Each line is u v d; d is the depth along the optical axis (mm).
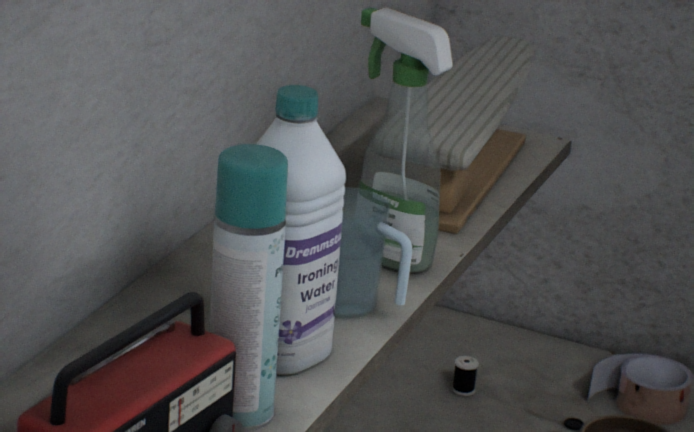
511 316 2395
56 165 1444
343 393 1468
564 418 2160
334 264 1472
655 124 2204
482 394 2199
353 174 1901
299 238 1425
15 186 1390
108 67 1487
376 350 1538
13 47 1339
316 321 1478
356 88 2069
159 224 1654
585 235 2302
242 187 1307
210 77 1683
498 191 1888
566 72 2228
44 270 1467
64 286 1506
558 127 2261
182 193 1685
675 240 2251
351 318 1590
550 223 2317
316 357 1496
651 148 2218
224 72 1710
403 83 1615
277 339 1387
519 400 2192
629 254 2286
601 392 2227
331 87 1992
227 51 1705
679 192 2224
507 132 2020
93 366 1196
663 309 2295
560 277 2341
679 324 2293
